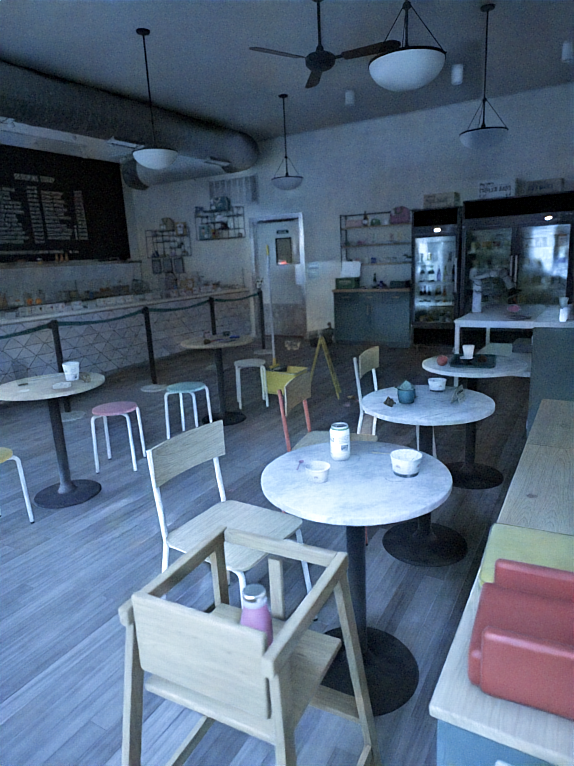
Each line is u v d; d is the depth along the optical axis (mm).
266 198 9089
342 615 1275
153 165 4711
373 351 3593
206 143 7262
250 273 9610
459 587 2269
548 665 1088
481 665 1169
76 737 1639
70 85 5427
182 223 9968
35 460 4045
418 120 7569
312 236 8821
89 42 4703
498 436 4048
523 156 7017
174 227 10183
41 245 8961
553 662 1082
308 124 8030
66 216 9330
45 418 5174
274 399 5441
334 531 2781
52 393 2949
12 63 5010
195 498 3254
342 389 5699
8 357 5807
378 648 1900
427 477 1609
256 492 3293
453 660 1280
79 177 9505
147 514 3077
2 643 2070
